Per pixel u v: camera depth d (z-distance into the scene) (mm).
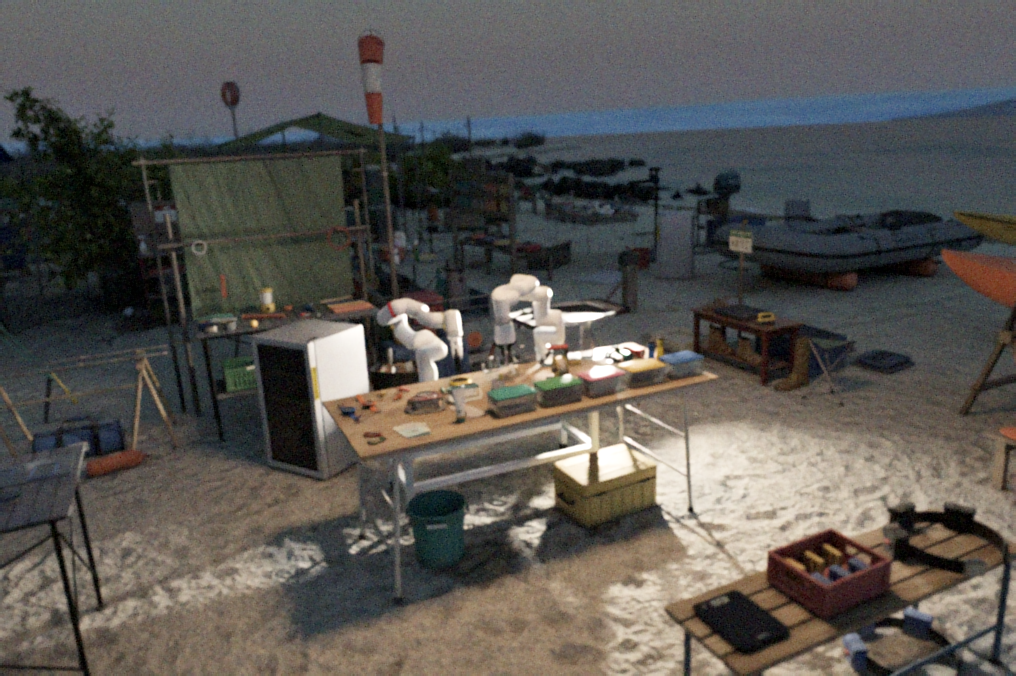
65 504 2585
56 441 4770
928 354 6252
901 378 5703
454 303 7151
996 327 6958
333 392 4383
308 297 5874
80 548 3770
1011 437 3845
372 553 3601
